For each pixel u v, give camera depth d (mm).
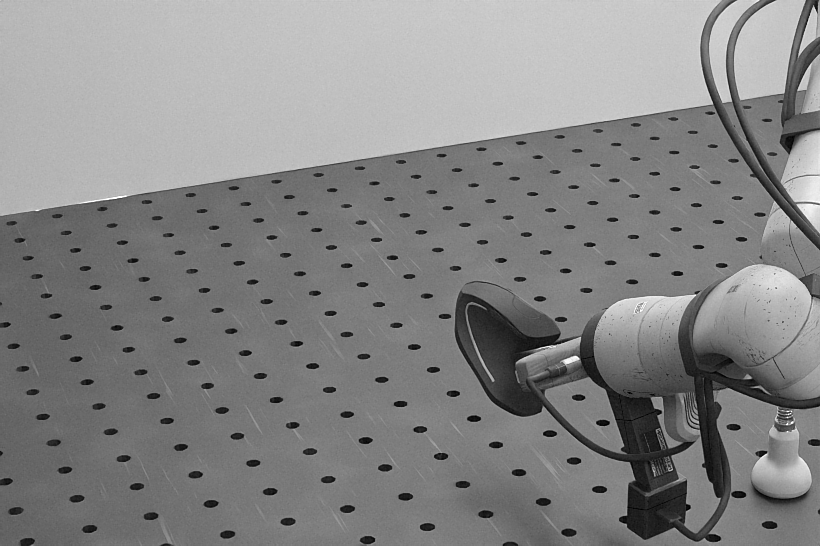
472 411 1767
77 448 1724
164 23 2185
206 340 1909
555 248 2086
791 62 1481
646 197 2206
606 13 2371
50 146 2194
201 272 2054
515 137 2387
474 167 2301
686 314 1382
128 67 2190
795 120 1443
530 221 2153
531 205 2193
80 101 2186
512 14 2329
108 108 2200
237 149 2273
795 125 1440
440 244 2103
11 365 1872
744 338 1315
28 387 1830
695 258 2053
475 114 2362
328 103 2291
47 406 1796
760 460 1630
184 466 1691
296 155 2302
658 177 2259
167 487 1660
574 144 2360
